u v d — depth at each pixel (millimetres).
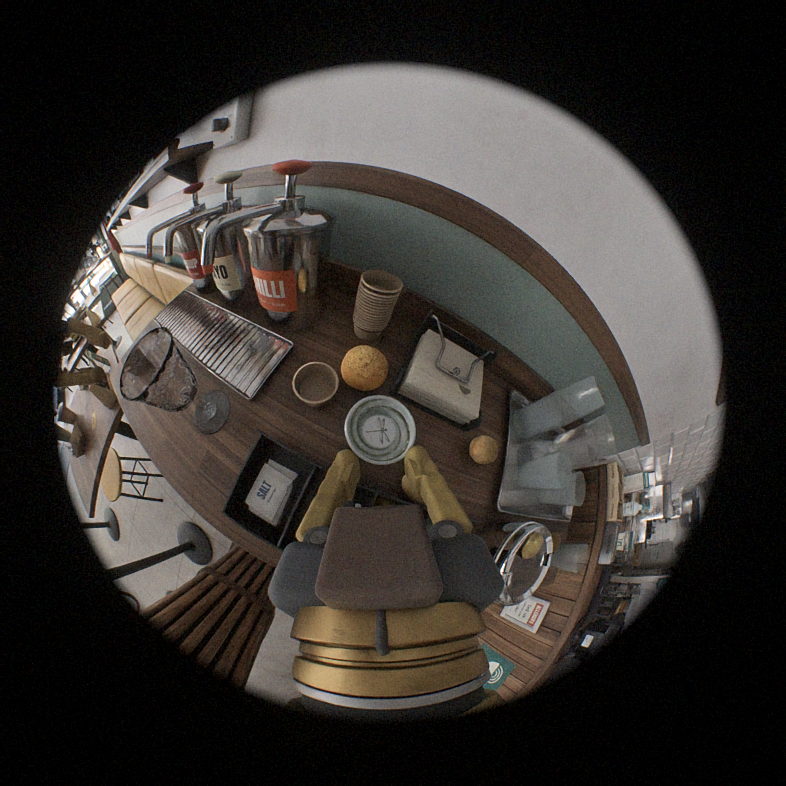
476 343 344
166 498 505
